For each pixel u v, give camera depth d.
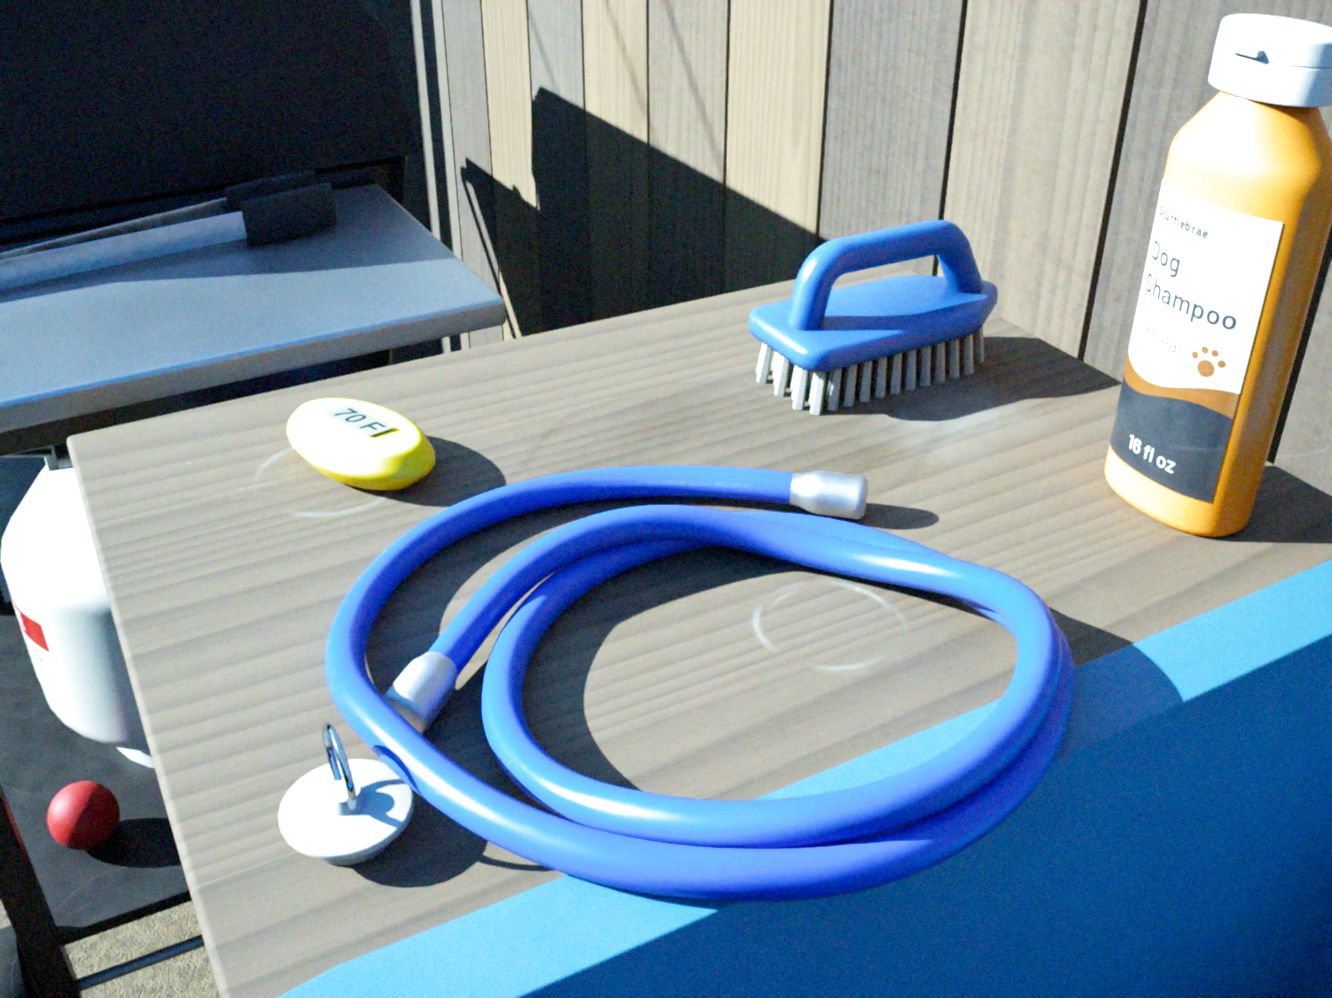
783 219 1.025
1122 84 0.687
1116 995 0.504
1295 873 0.538
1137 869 0.457
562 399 0.642
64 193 0.821
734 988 0.363
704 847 0.344
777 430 0.615
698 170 1.128
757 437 0.609
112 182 0.833
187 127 0.840
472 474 0.578
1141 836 0.445
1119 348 0.739
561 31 1.308
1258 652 0.436
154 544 0.529
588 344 0.699
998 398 0.644
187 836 0.389
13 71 0.773
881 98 0.875
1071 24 0.708
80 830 1.176
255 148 0.868
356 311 0.720
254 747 0.424
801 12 0.932
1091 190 0.727
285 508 0.553
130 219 0.855
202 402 0.964
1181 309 0.501
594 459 0.590
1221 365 0.494
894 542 0.506
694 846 0.345
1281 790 0.488
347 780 0.363
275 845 0.387
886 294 0.665
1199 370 0.502
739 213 1.084
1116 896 0.459
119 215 0.850
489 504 0.532
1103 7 0.684
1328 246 0.604
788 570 0.514
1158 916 0.487
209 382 0.673
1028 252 0.786
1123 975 0.497
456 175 1.719
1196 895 0.495
